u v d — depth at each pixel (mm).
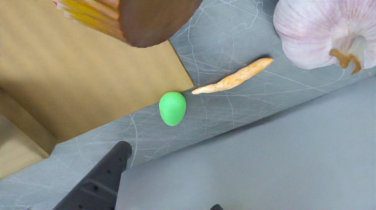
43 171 229
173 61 176
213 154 219
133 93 188
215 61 179
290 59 152
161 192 214
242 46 174
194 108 198
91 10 96
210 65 180
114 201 105
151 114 201
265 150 199
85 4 93
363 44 113
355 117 187
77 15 102
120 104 193
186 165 223
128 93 188
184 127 208
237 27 167
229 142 220
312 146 185
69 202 93
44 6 156
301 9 132
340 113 194
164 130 209
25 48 169
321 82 189
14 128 179
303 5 132
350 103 196
